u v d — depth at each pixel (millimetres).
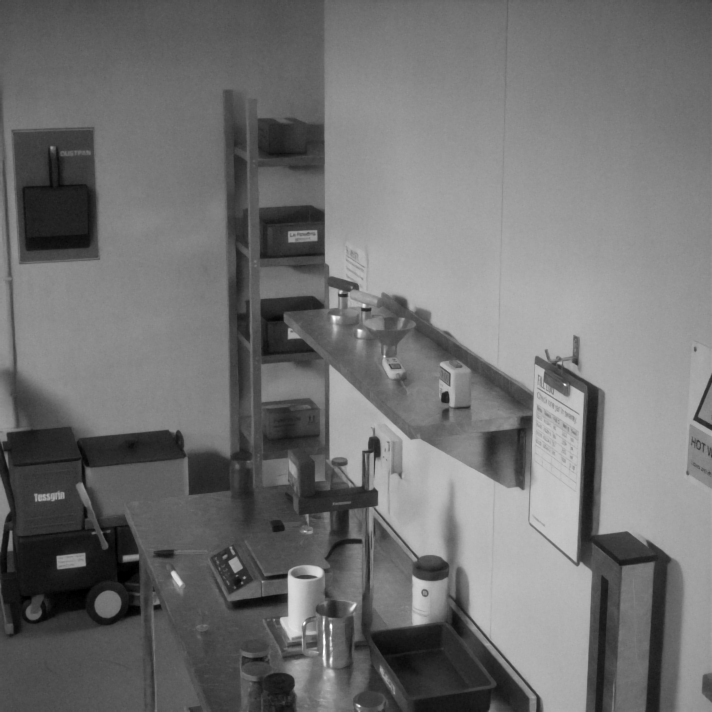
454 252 3148
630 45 2311
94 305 5765
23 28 5433
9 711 4801
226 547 3734
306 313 3555
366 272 3787
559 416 2593
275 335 5542
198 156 5757
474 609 3181
